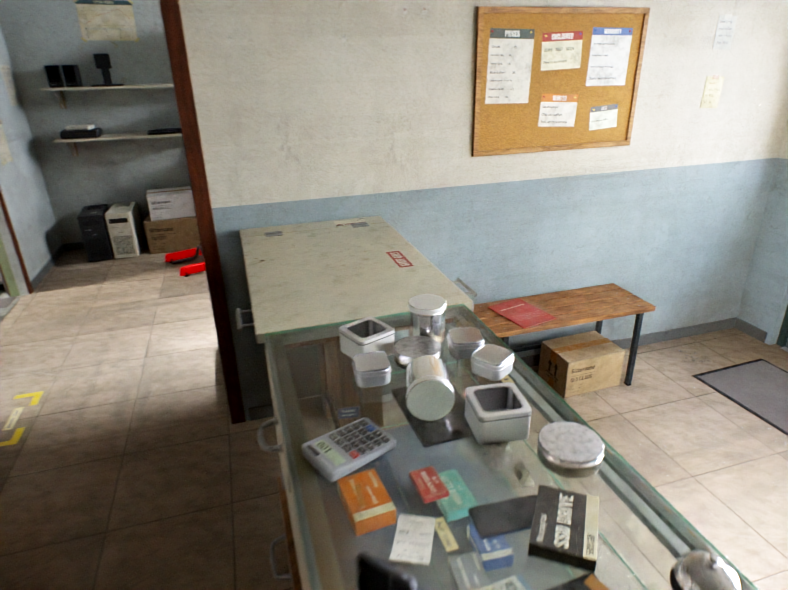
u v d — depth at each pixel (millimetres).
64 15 4414
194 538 1989
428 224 2528
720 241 3118
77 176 4878
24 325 3640
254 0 1979
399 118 2300
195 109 2046
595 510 807
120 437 2533
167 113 4902
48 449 2464
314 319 1476
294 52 2084
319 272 1800
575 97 2488
